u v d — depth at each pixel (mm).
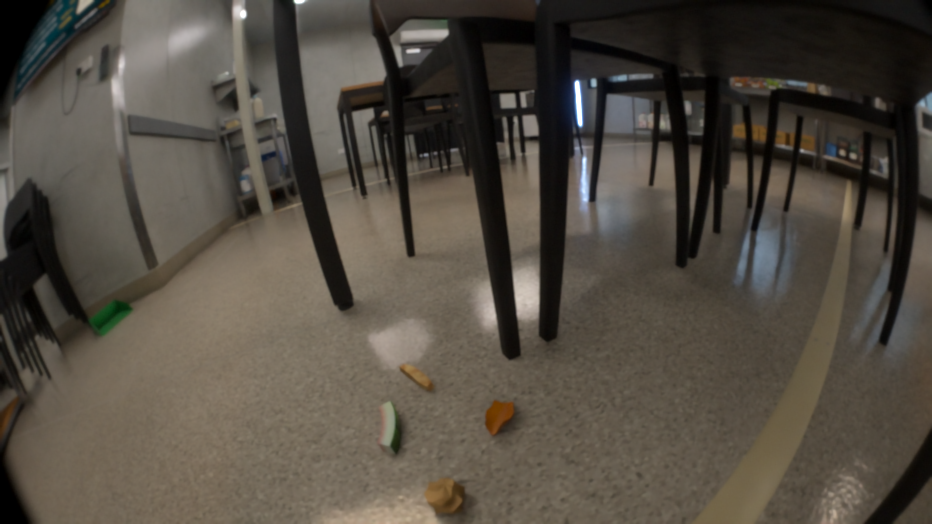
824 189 1355
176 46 1015
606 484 252
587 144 4087
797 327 372
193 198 1495
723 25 177
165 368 455
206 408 363
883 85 104
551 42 260
